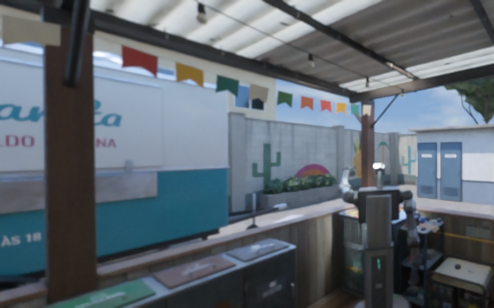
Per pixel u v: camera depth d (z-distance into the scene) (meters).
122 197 2.527
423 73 2.890
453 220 2.631
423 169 8.227
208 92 3.202
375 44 2.134
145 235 2.694
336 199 7.996
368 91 3.249
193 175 3.067
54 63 1.188
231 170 5.884
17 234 2.032
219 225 3.319
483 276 2.101
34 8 1.421
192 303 1.340
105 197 2.428
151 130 2.717
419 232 2.284
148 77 2.709
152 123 2.724
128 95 2.564
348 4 1.579
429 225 2.465
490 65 2.450
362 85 3.326
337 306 2.440
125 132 2.546
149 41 1.826
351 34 1.897
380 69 2.743
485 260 2.463
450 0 1.573
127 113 2.558
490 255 2.438
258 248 1.809
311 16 1.663
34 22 1.133
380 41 2.090
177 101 2.928
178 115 2.936
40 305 1.164
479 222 2.490
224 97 3.365
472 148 7.421
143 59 1.438
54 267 1.191
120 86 2.515
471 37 2.061
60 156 1.204
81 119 1.257
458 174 7.608
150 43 1.831
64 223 1.215
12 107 1.999
